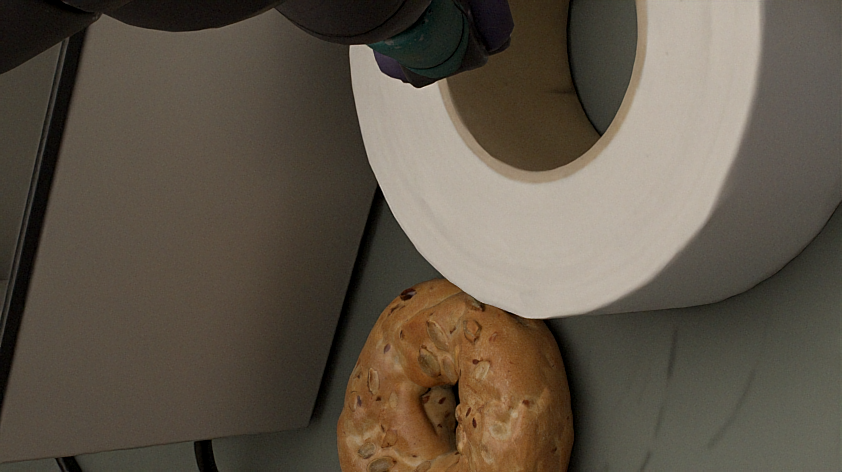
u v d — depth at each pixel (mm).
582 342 642
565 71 638
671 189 541
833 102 543
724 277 571
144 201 643
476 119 605
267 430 721
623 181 554
